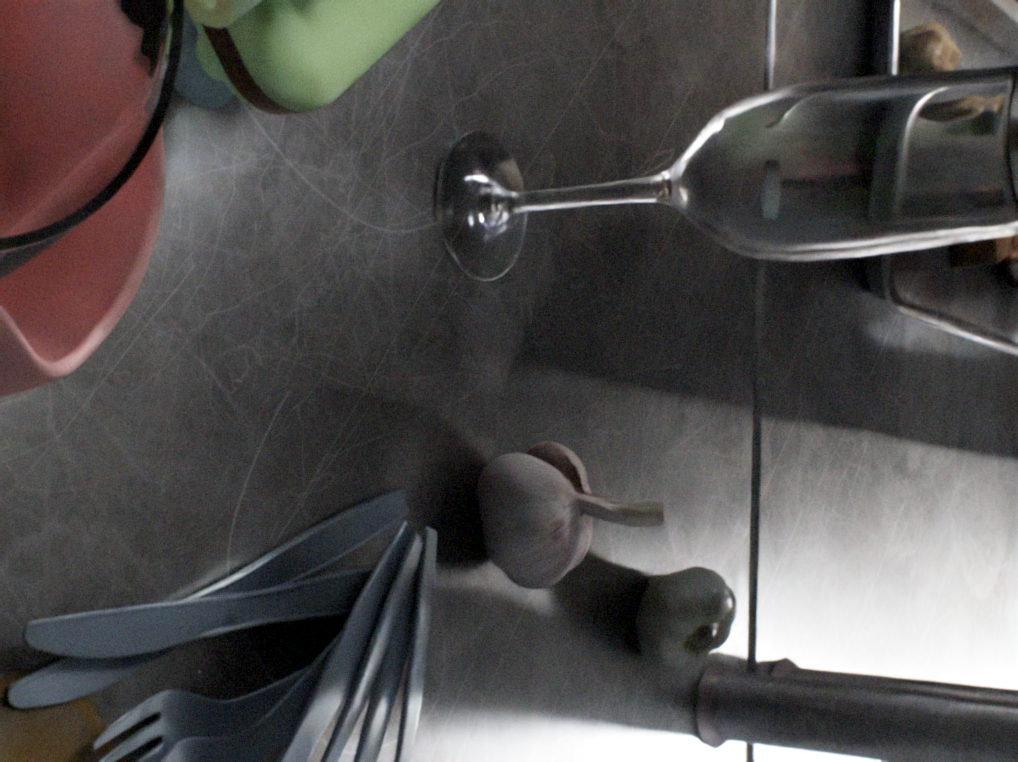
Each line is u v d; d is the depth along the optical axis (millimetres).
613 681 732
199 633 516
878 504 974
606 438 731
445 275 638
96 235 448
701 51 808
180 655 523
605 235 734
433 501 629
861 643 949
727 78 830
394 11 542
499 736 661
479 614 652
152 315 516
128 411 507
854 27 957
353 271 593
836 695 760
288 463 564
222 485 539
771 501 861
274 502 558
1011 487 1160
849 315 946
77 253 448
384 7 538
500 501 626
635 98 757
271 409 558
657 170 772
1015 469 1168
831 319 926
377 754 570
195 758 514
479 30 659
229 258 543
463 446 645
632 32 755
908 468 1012
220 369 539
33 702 474
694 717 790
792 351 885
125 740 491
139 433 511
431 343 630
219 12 436
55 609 484
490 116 664
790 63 889
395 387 611
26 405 477
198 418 531
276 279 561
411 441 619
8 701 468
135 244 439
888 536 985
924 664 1024
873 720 745
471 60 654
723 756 812
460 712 641
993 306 1134
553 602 694
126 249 440
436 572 630
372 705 567
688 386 792
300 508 568
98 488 497
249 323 550
